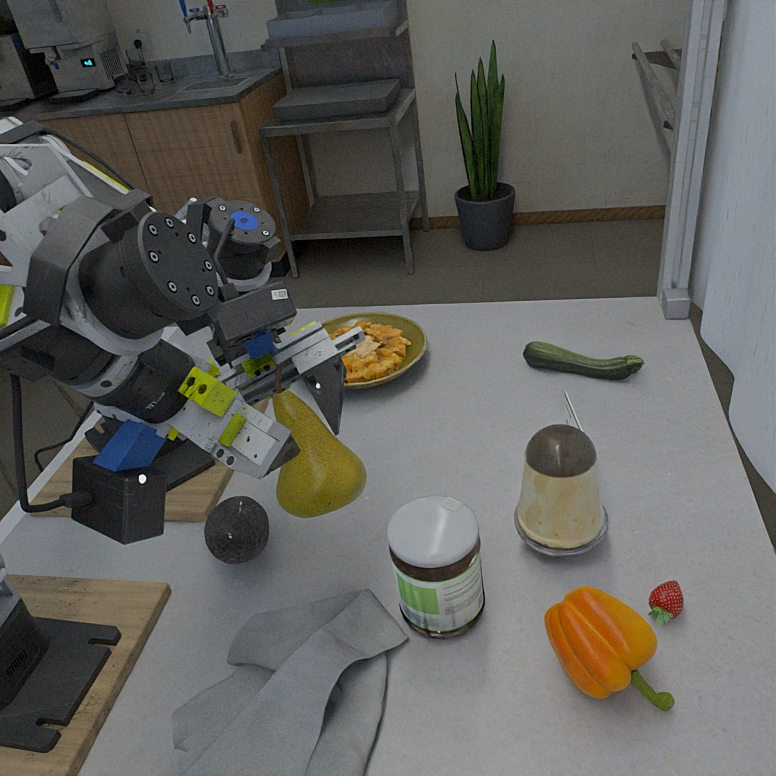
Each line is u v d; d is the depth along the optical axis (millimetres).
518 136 3454
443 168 3614
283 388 674
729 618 663
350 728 597
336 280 3421
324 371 654
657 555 735
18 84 3378
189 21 3110
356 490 618
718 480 814
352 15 2969
